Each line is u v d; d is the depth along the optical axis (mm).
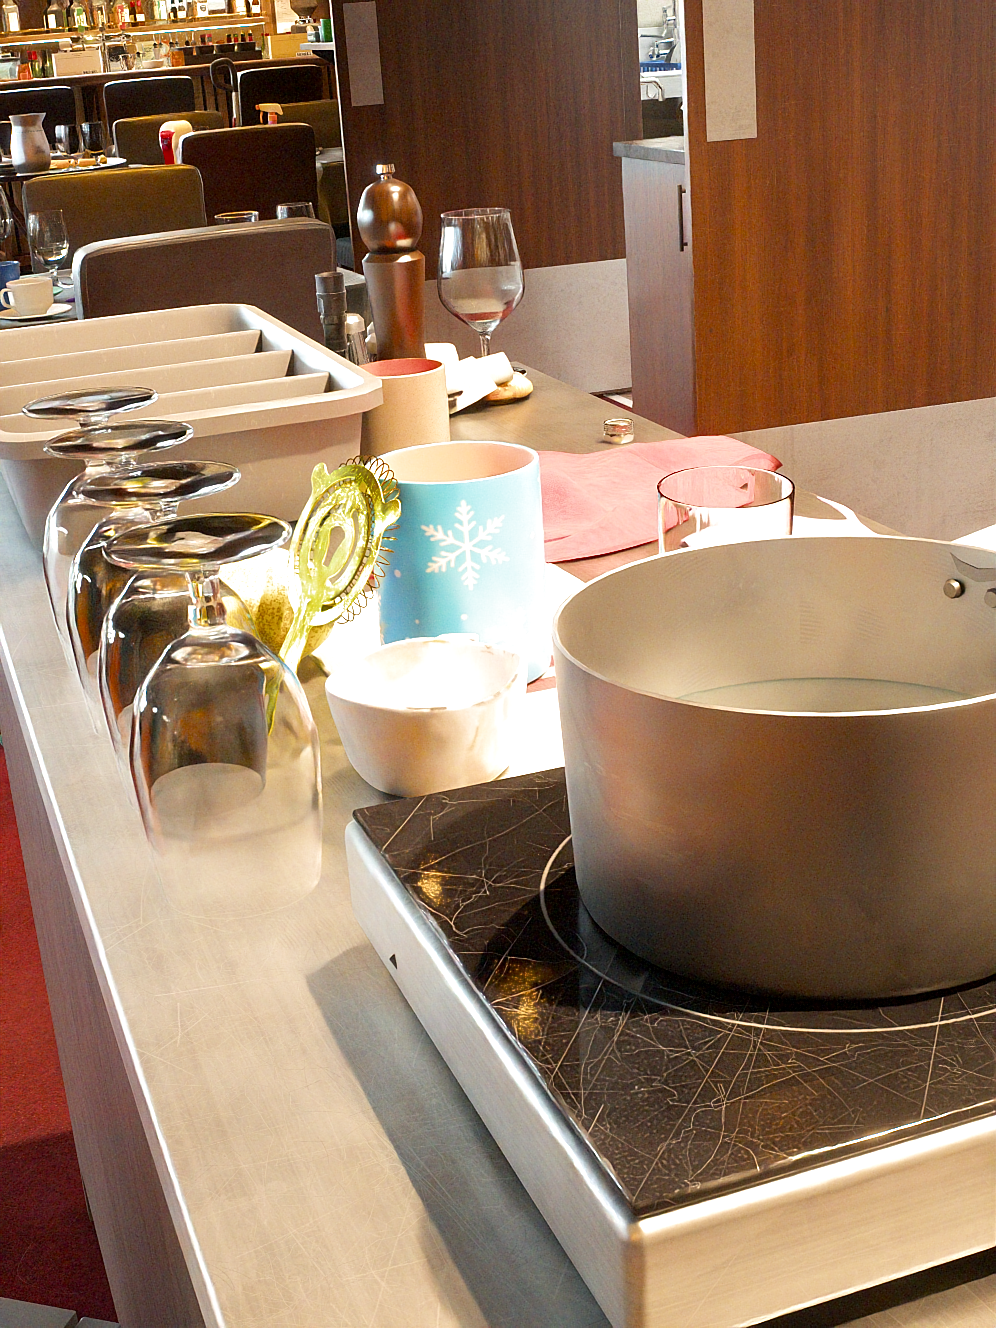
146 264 3008
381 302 1542
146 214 4584
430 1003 636
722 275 3373
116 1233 1382
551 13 5559
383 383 1469
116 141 7291
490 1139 610
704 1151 495
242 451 1318
